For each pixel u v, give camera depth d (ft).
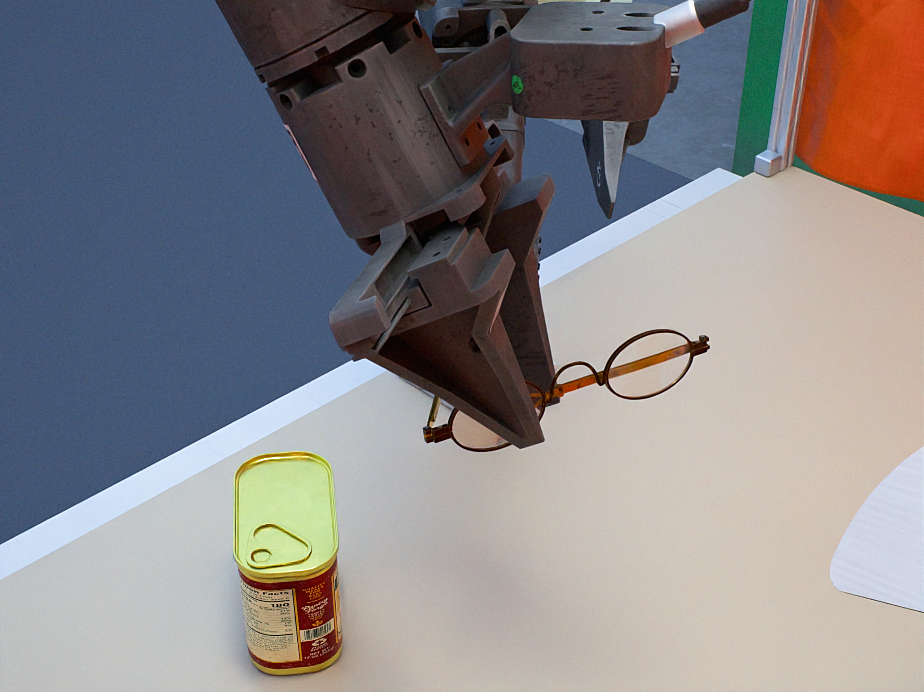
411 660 2.556
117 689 2.493
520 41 1.360
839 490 2.969
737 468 3.029
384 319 1.317
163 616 2.646
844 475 3.011
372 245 1.585
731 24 12.012
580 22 1.402
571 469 3.024
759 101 8.867
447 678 2.520
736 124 10.303
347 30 1.401
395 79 1.429
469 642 2.594
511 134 2.997
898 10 3.819
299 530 2.464
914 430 3.147
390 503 2.926
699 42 11.659
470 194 1.445
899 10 3.817
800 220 3.971
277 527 2.471
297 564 2.391
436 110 1.449
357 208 1.483
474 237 1.459
